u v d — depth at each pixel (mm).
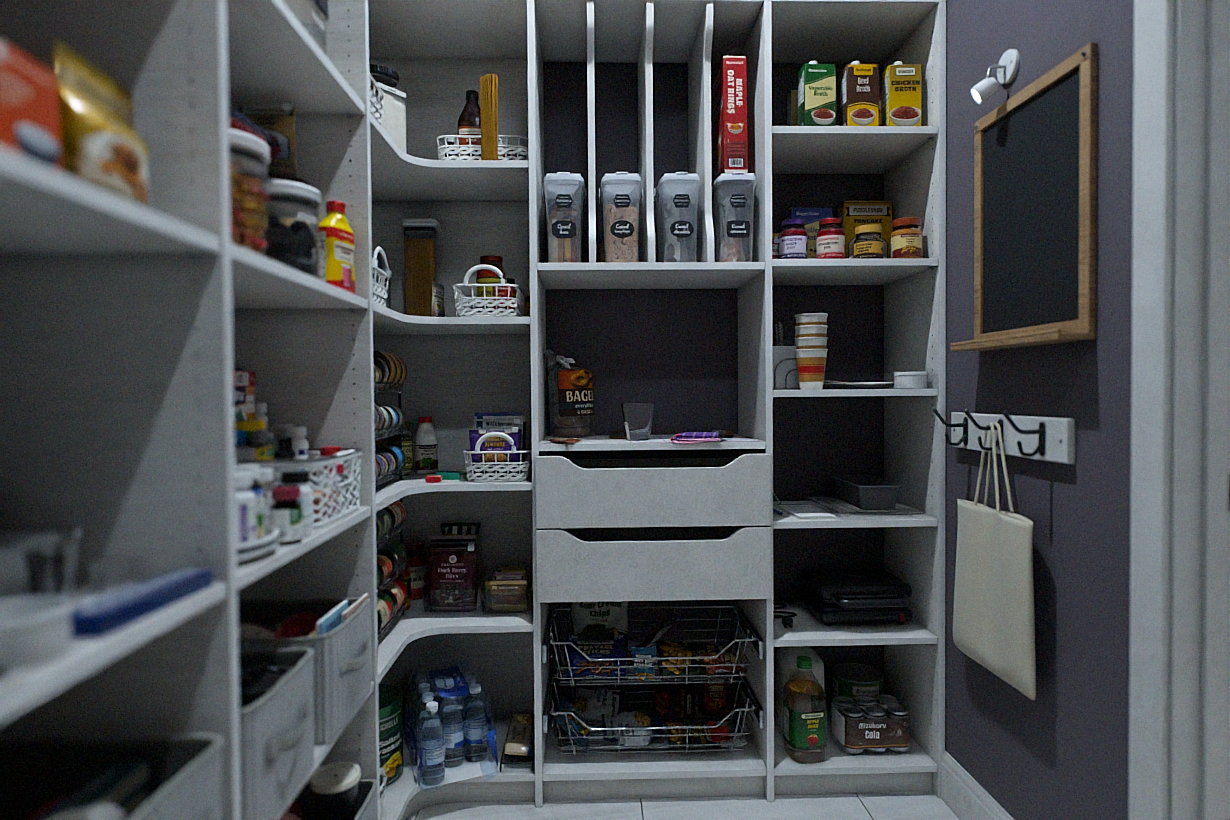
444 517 2212
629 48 2125
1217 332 1147
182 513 914
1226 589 1156
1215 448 1151
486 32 2024
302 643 1243
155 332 908
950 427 1885
